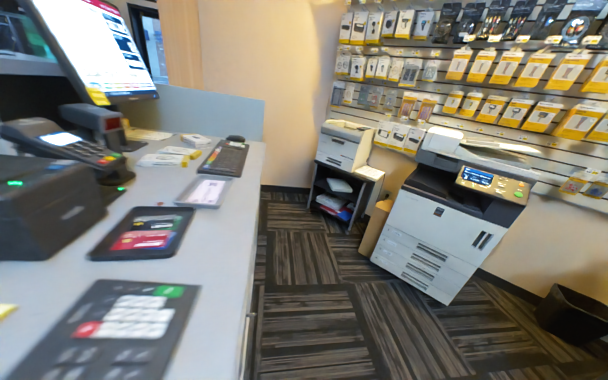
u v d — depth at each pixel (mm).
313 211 2405
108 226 437
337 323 1271
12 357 235
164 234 434
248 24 1817
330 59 2038
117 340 251
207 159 801
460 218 1237
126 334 255
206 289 346
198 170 705
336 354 1118
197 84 1994
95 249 372
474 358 1214
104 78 651
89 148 459
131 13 3854
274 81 2063
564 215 1411
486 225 1170
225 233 475
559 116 1288
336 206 2144
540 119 1274
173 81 1955
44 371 215
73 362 226
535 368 1218
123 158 512
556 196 1395
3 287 299
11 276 314
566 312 1345
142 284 318
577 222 1384
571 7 1151
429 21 1428
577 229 1393
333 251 1847
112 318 266
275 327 1193
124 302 285
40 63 625
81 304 275
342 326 1259
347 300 1425
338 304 1387
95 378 219
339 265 1707
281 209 2334
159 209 506
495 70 1278
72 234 379
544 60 1150
